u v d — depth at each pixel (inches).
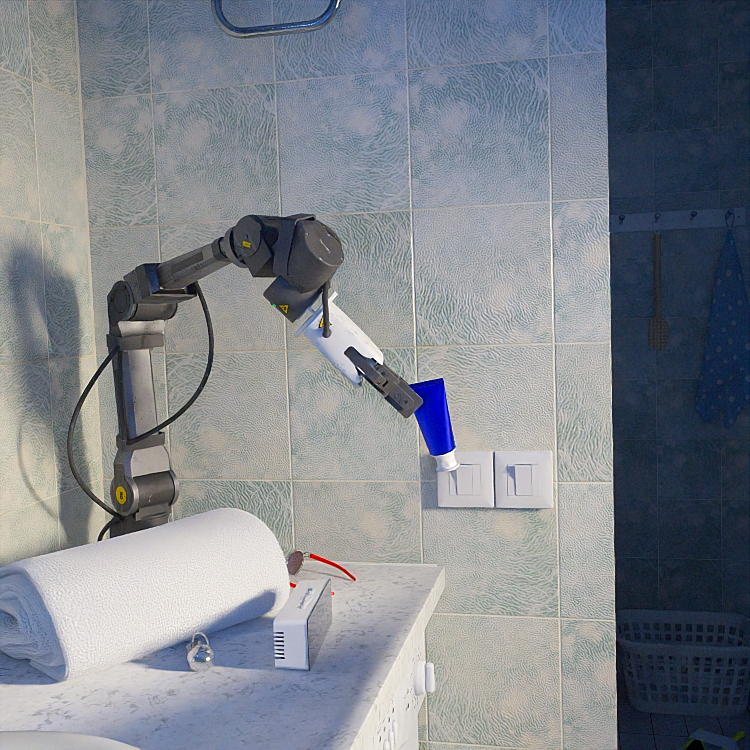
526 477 52.89
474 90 52.41
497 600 54.40
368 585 51.49
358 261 54.68
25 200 51.95
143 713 35.81
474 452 53.59
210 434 57.65
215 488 57.86
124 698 37.29
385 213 54.10
